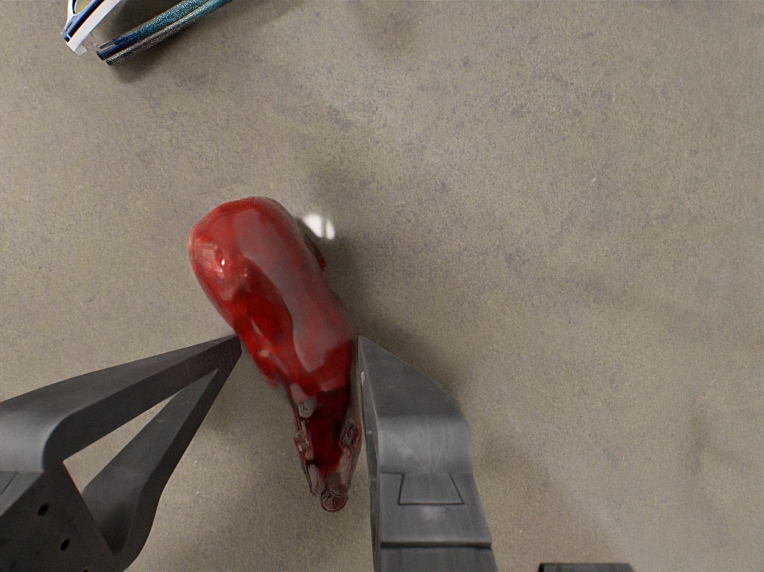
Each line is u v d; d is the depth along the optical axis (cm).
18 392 18.4
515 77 19.5
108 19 17.5
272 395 19.6
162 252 18.5
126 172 18.1
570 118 19.9
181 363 10.5
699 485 22.3
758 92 20.8
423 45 18.9
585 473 21.6
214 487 19.7
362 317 19.7
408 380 9.0
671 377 21.6
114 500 9.1
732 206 21.2
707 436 22.1
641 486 22.0
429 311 20.0
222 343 12.8
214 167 18.5
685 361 21.6
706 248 21.2
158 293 18.7
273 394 19.6
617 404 21.4
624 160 20.4
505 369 20.7
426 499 6.2
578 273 20.6
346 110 18.8
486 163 19.7
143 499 9.2
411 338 20.0
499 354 20.6
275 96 18.5
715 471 22.4
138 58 17.8
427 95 19.1
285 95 18.5
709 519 22.6
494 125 19.6
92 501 9.1
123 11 17.6
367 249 19.5
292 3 18.2
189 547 19.8
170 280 18.7
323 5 18.4
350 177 19.1
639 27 19.9
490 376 20.6
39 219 17.9
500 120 19.6
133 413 8.7
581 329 20.9
